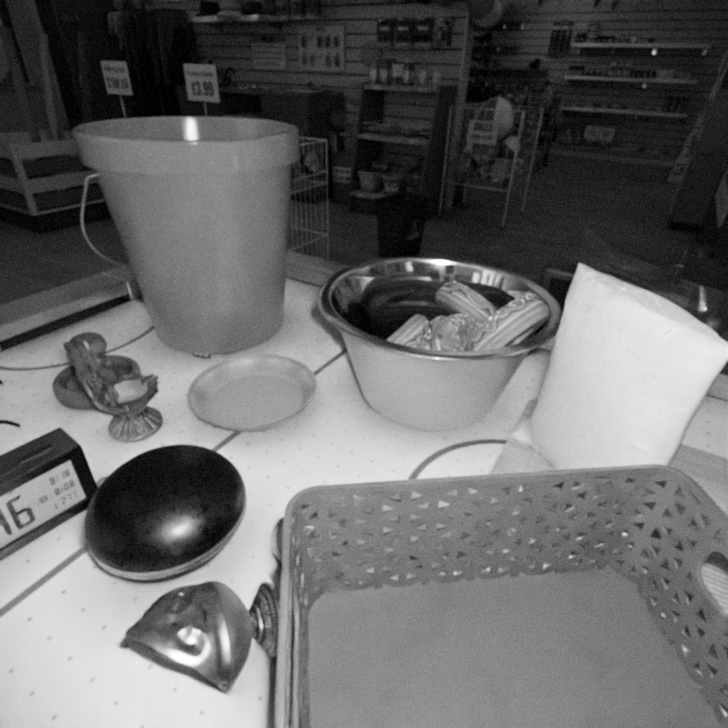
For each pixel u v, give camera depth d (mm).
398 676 310
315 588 368
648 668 317
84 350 443
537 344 442
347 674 310
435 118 3667
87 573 374
